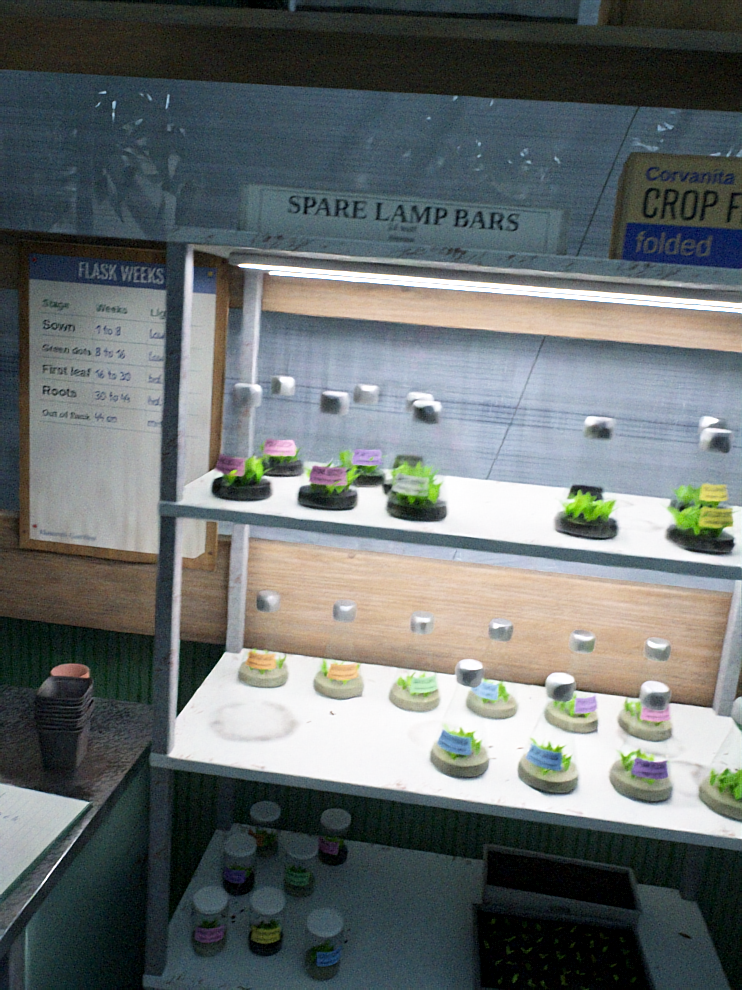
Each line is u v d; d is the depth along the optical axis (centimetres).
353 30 114.8
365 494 140.0
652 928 162.2
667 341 155.0
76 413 170.6
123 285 164.1
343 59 127.5
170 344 118.7
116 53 134.7
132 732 168.5
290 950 148.8
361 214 122.8
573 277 117.9
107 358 167.5
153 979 140.5
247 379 160.6
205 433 168.1
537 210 121.8
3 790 143.4
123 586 178.2
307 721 146.6
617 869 171.1
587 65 120.5
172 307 117.7
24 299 167.2
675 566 116.0
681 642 166.0
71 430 171.4
